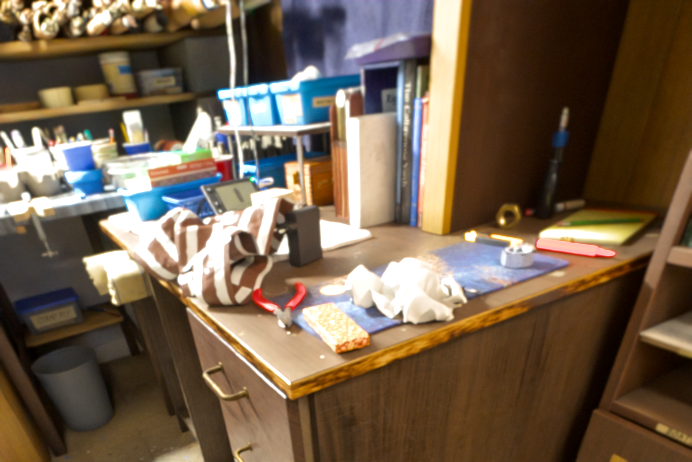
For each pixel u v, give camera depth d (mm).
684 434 706
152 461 1648
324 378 513
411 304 562
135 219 1246
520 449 842
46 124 1782
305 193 1118
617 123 897
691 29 759
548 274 666
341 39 1273
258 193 1102
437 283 562
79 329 1961
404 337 551
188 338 1290
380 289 631
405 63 819
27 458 1520
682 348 664
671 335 692
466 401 685
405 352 554
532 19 739
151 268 785
